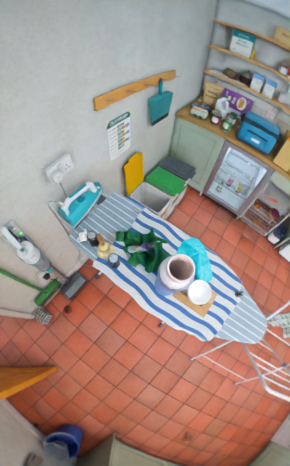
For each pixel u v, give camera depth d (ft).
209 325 2.301
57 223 3.610
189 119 4.756
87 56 1.791
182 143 5.706
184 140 5.561
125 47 2.076
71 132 2.553
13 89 1.416
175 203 6.135
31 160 2.271
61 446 2.247
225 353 4.321
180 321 2.347
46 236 3.529
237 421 3.029
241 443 2.432
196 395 3.745
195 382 3.961
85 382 4.009
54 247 3.981
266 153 3.992
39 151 2.294
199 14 2.313
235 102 4.720
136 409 3.611
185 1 1.772
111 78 2.389
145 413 3.536
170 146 6.105
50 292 4.481
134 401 3.746
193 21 2.434
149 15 1.759
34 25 0.975
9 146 1.855
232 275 2.637
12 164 2.046
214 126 4.550
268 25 1.898
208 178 6.112
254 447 2.137
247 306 2.399
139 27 1.886
